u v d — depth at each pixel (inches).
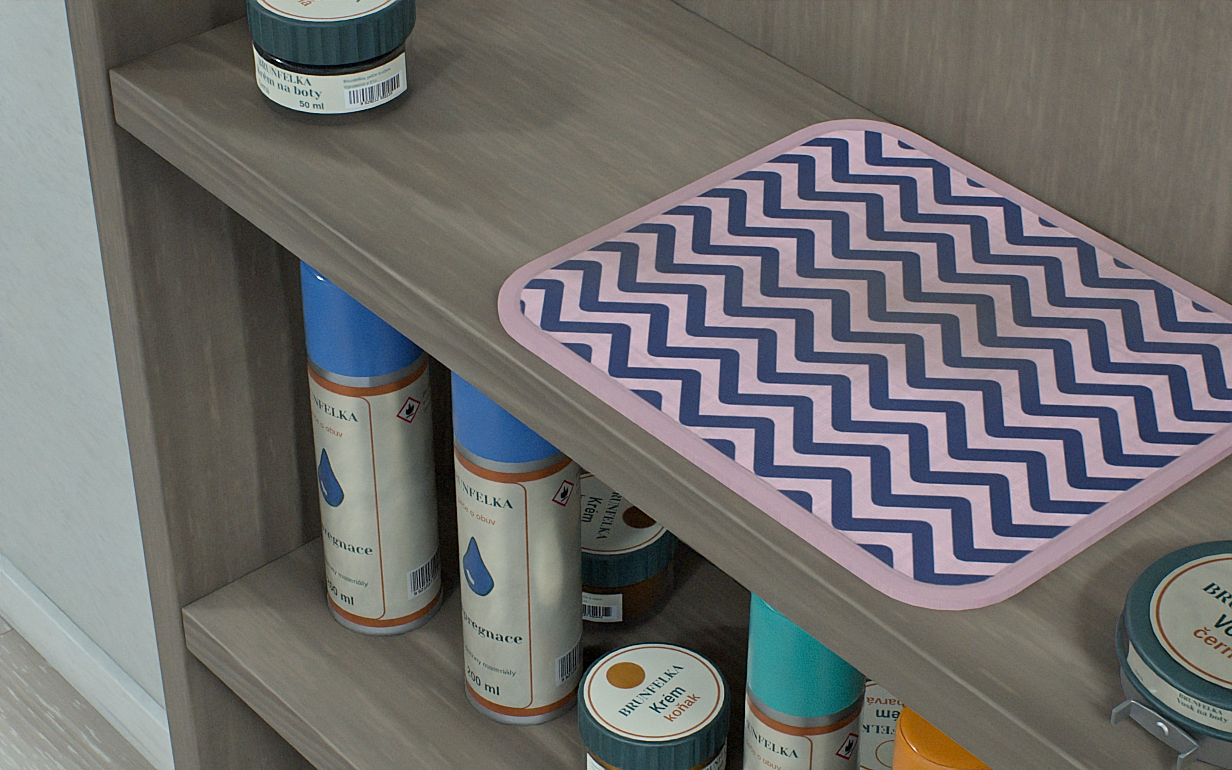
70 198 67.26
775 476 33.31
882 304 36.20
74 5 41.24
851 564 32.03
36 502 78.00
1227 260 35.99
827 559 32.29
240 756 51.14
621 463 34.42
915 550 32.20
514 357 35.52
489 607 44.30
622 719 43.30
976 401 34.51
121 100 41.50
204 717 49.94
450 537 49.64
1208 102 35.10
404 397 44.62
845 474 33.34
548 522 43.22
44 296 71.18
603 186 38.78
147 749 77.78
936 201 38.19
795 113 40.36
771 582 32.83
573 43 42.02
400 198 38.54
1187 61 35.10
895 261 37.01
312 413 45.42
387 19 39.29
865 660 31.94
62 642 79.72
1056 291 36.44
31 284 71.55
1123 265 36.92
